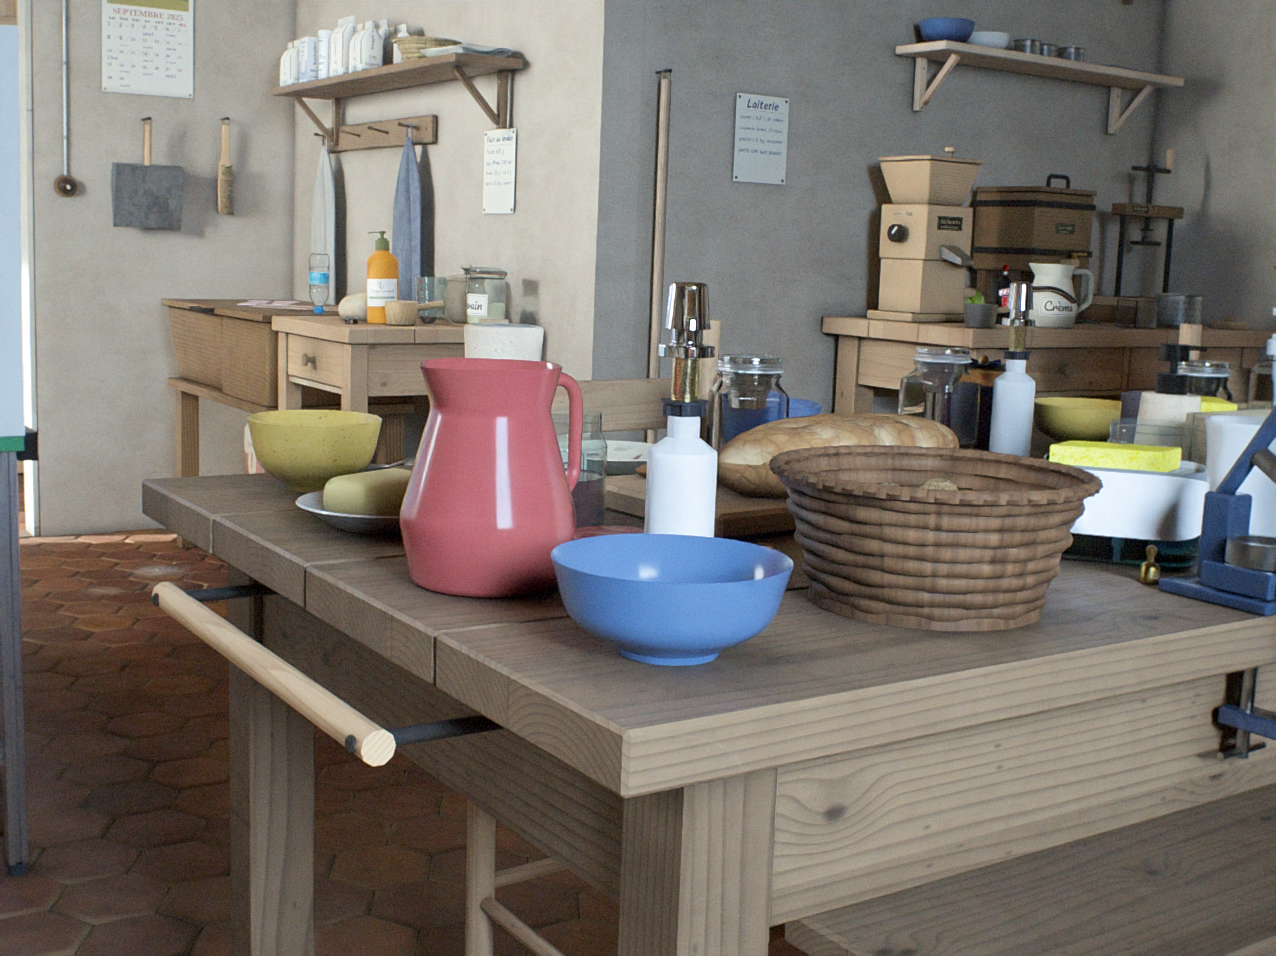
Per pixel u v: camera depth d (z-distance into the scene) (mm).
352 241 4839
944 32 3942
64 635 3742
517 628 980
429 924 2236
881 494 980
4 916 2199
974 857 1029
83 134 4823
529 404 1057
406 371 3672
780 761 839
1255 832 1525
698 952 886
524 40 3854
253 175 5153
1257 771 1208
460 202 4194
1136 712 1106
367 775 2846
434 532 1048
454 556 1047
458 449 1048
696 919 881
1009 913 1317
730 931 897
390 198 4581
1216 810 1585
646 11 3602
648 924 906
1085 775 1084
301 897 1557
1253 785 1208
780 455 1112
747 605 873
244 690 1508
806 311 4013
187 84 4978
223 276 5147
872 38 4003
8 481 2244
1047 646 982
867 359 3964
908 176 3839
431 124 4274
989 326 3618
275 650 1460
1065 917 1312
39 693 3262
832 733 858
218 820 2597
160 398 5089
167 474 5141
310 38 4566
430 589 1069
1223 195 4499
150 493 1490
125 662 3530
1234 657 1069
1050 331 3730
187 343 4647
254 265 5201
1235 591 1113
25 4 4664
